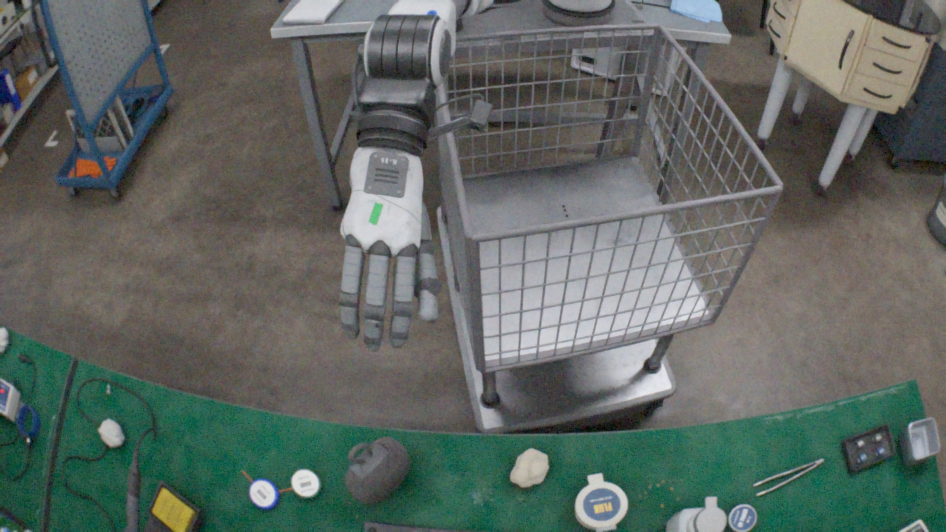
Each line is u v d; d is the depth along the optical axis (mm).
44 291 1465
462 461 639
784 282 1802
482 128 528
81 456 500
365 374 1496
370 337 420
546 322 1079
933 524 499
